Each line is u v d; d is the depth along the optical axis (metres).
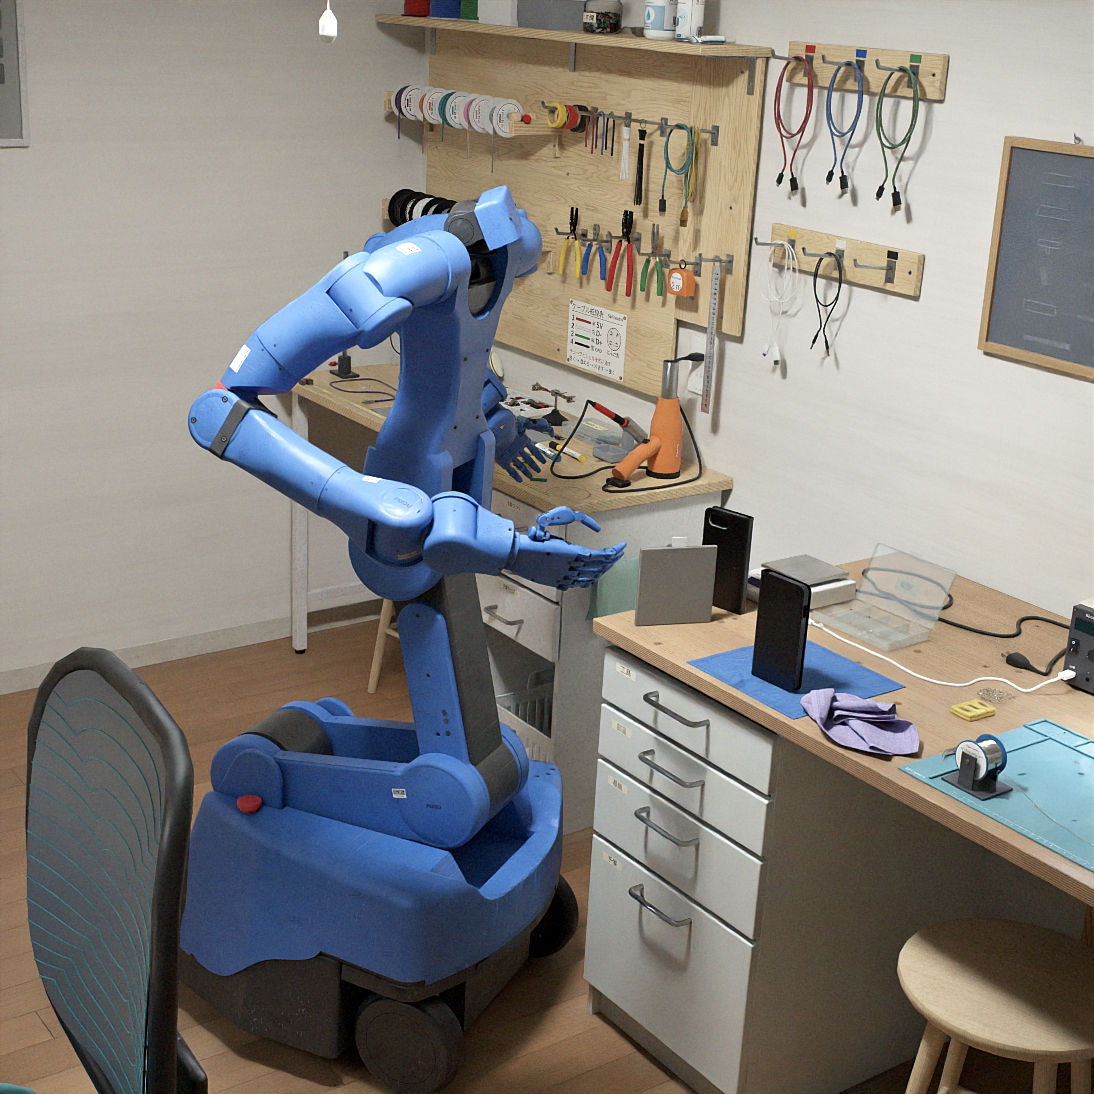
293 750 2.821
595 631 2.660
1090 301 2.680
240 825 2.715
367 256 2.280
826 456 3.235
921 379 3.009
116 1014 1.740
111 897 1.726
